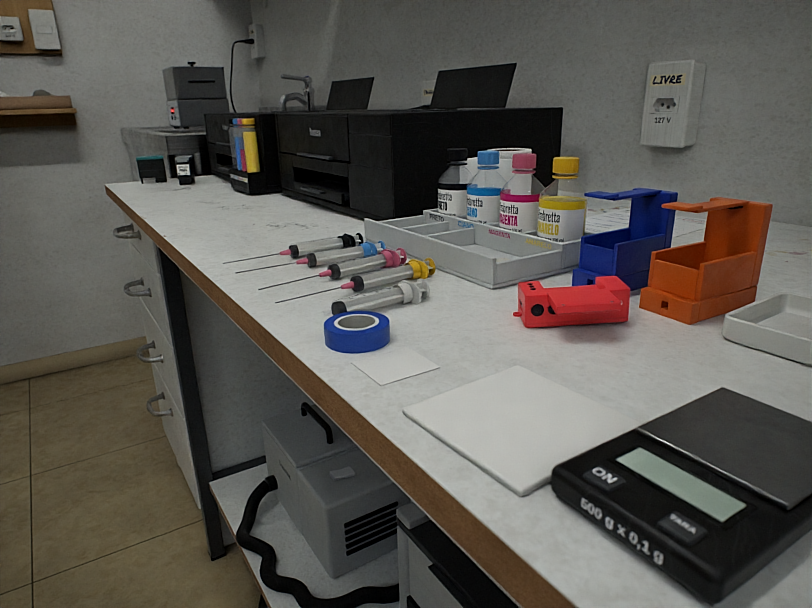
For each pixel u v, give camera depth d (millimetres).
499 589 689
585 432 285
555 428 289
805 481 221
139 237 1165
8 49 1855
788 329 403
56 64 1947
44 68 1933
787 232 704
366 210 815
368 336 390
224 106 1968
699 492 220
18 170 1971
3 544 1325
